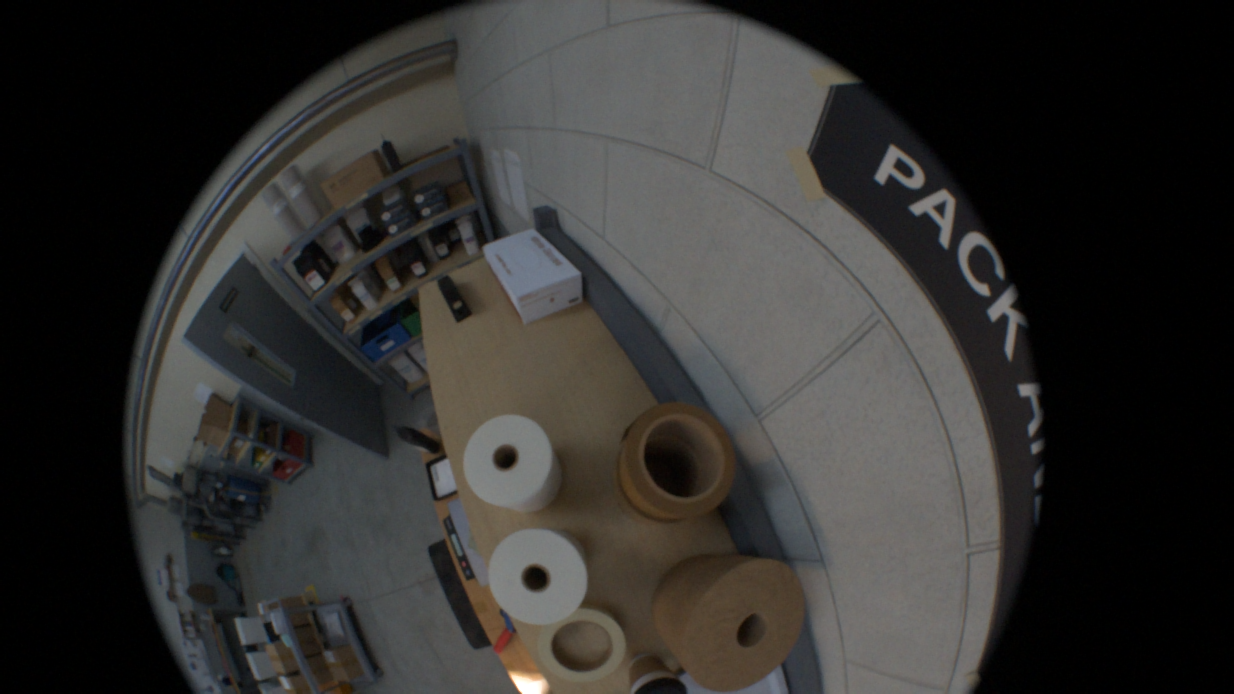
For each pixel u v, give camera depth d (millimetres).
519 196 631
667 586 290
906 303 61
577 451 383
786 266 145
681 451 298
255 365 626
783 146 63
